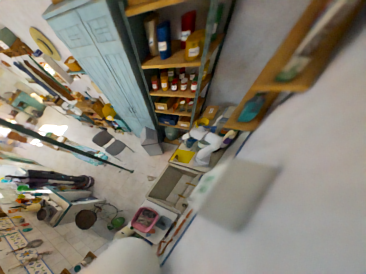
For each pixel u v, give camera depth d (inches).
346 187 6.13
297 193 8.35
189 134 35.02
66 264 47.27
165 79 41.37
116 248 20.44
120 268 15.45
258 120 27.58
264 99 24.89
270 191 10.87
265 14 25.50
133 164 100.74
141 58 37.68
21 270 39.43
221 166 15.40
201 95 51.73
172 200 58.66
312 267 5.43
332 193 6.51
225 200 12.03
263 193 11.19
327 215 6.10
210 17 21.94
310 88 16.32
